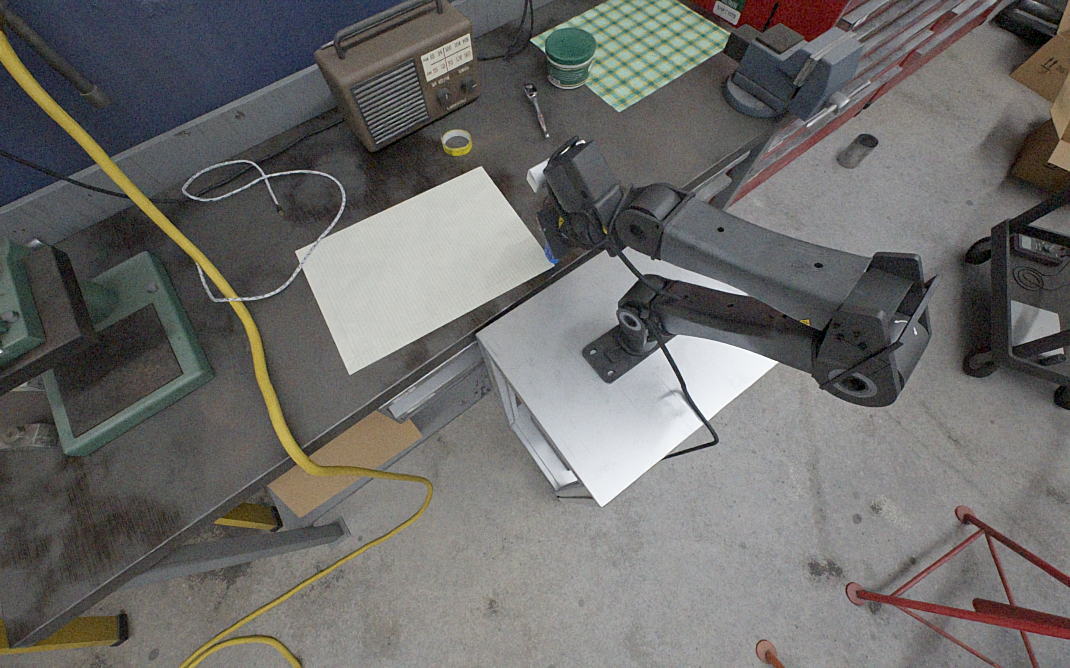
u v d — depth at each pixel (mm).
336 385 665
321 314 718
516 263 751
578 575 1324
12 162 697
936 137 2054
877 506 1386
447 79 833
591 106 913
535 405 642
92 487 609
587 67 900
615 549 1351
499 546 1362
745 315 442
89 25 637
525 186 825
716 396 642
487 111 914
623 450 612
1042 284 1523
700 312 483
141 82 723
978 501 1386
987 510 1374
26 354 481
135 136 775
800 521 1373
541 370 665
